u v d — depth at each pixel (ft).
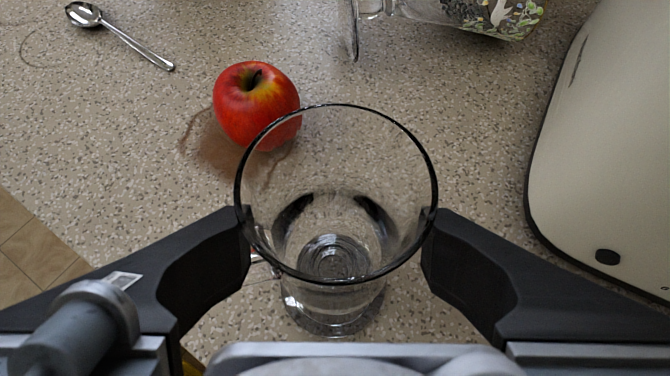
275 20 1.323
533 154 1.014
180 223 0.983
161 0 1.369
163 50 1.258
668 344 0.266
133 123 1.125
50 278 3.924
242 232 0.481
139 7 1.353
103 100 1.164
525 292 0.322
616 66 0.717
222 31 1.298
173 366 0.281
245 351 0.201
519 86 1.190
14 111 1.145
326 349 0.202
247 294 0.902
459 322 0.874
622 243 0.769
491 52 1.255
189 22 1.318
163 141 1.097
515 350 0.260
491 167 1.058
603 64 0.786
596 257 0.819
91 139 1.100
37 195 1.019
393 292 0.904
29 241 4.104
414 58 1.243
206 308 0.432
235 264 0.463
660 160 0.609
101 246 0.955
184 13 1.339
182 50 1.258
